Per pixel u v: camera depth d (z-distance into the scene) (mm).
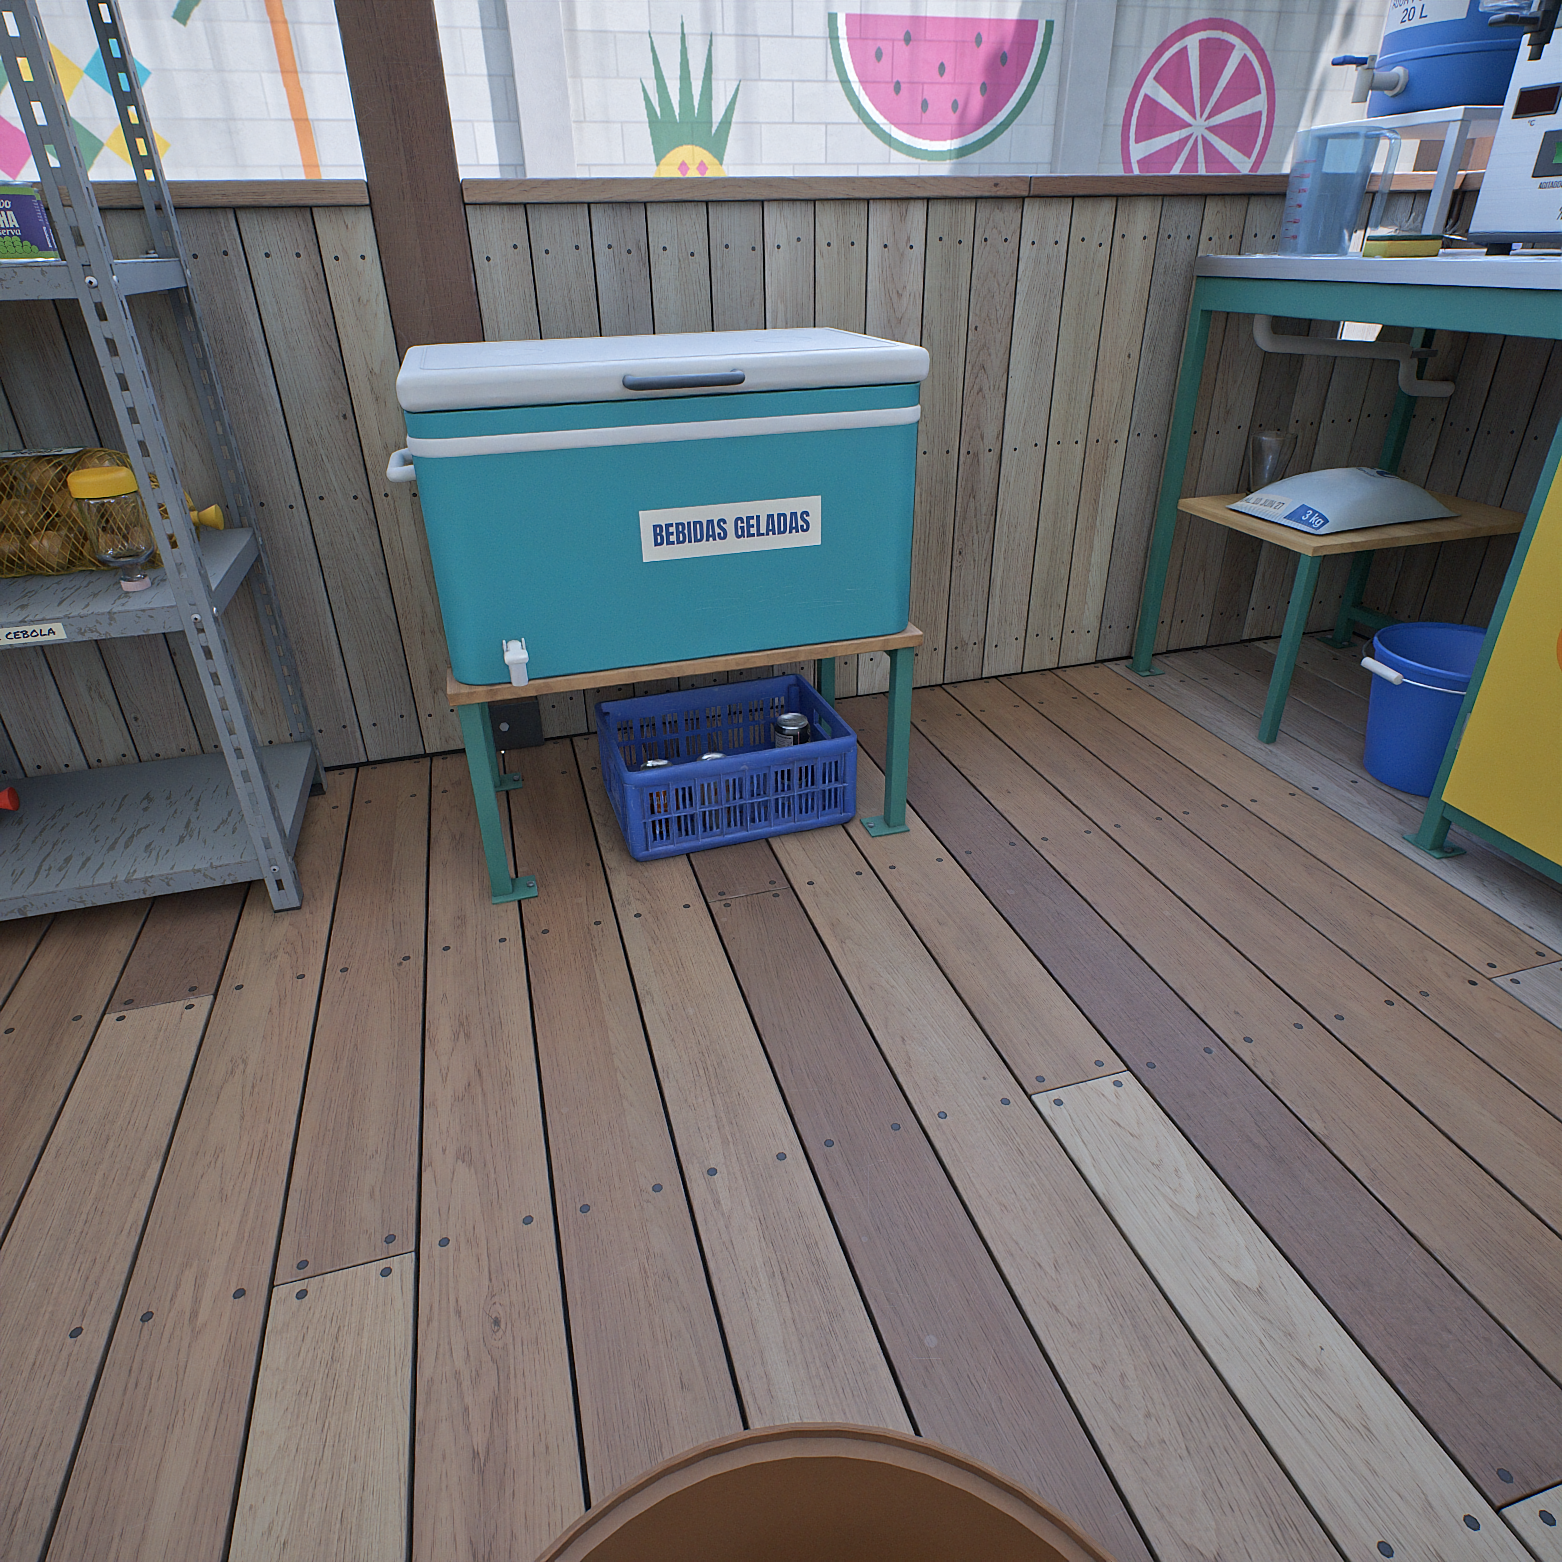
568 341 1535
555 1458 838
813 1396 879
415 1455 843
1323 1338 916
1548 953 1391
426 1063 1246
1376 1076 1196
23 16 1006
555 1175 1093
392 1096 1198
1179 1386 880
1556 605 1344
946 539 2089
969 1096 1181
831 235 1756
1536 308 1329
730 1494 454
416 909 1536
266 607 1773
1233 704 2139
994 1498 434
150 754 1832
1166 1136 1123
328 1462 838
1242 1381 883
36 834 1563
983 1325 933
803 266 1765
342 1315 954
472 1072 1231
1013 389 1980
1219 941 1429
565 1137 1139
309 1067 1265
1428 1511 791
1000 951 1418
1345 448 2268
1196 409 2116
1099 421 2065
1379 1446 834
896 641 1536
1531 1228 1012
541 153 5328
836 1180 1080
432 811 1802
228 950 1462
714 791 1658
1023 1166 1091
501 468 1264
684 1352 916
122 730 1800
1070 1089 1188
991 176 1768
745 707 1891
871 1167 1094
